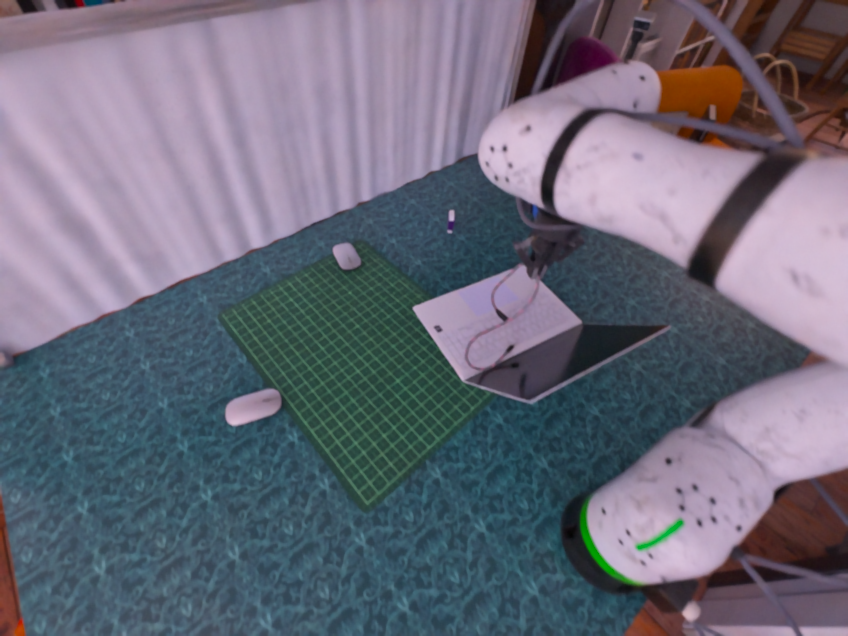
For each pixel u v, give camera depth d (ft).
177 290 3.220
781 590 3.153
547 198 1.277
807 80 13.175
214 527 2.138
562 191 1.209
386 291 3.266
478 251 3.632
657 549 1.483
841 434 1.366
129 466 2.328
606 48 7.035
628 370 2.854
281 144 3.097
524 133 1.287
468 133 4.484
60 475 2.285
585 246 3.721
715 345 3.021
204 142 2.730
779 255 0.805
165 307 3.103
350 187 3.812
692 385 2.790
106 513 2.166
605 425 2.579
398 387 2.701
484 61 3.946
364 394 2.660
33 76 2.006
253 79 2.675
